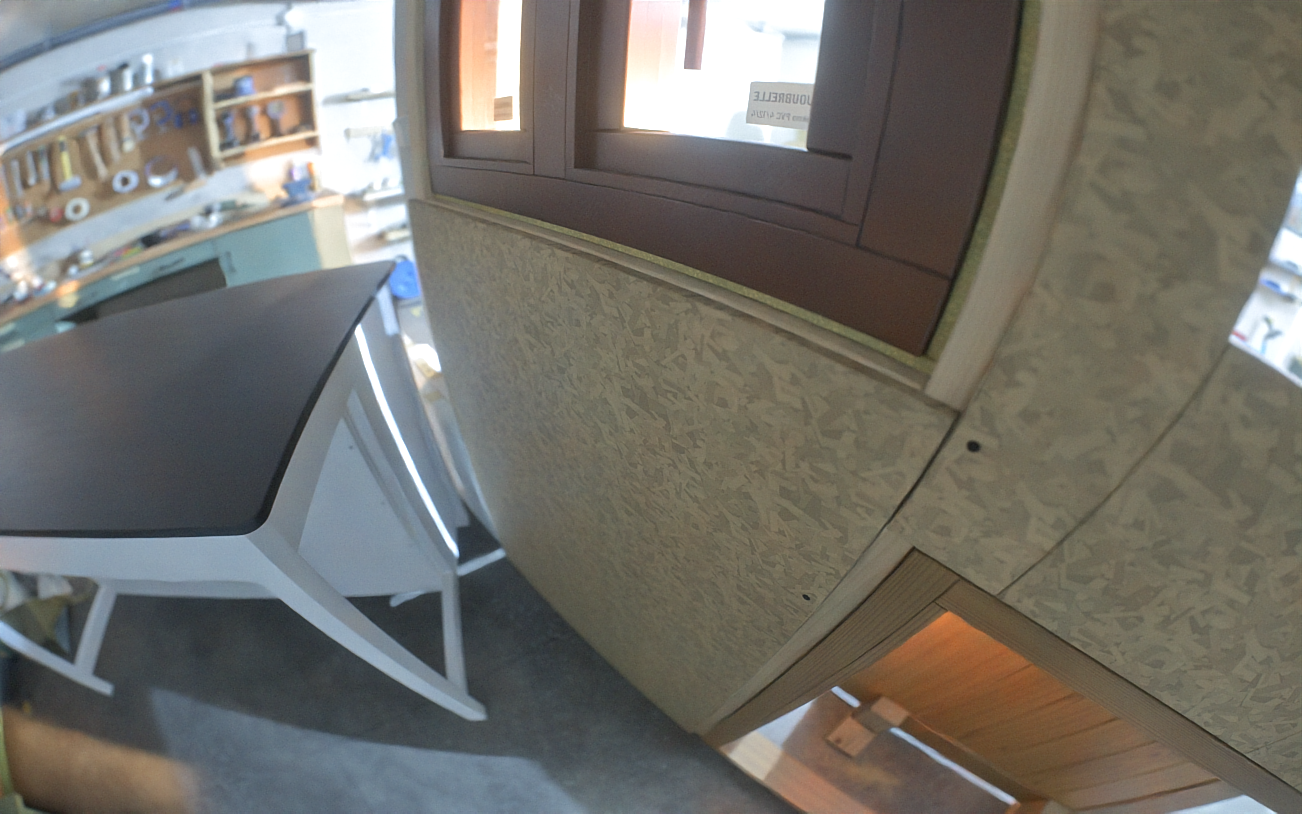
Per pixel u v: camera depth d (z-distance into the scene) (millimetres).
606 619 787
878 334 221
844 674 334
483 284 498
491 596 1138
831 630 342
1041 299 139
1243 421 90
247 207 1651
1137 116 79
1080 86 93
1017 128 128
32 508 225
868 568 284
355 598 1070
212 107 1212
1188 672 115
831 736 824
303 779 611
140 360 471
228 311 606
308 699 794
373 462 744
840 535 274
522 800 686
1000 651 561
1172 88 64
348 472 716
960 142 145
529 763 767
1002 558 193
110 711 535
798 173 219
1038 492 168
